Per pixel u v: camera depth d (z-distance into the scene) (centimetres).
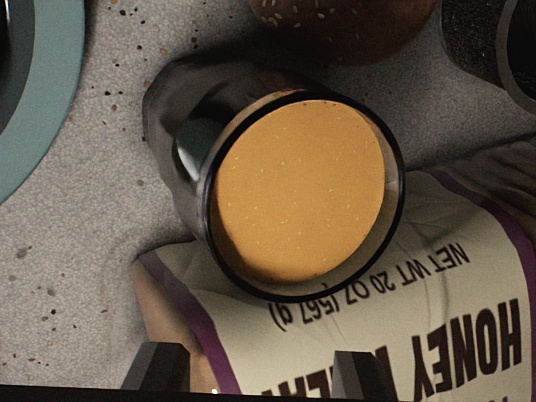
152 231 47.7
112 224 46.5
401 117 51.5
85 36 42.2
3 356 46.9
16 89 40.4
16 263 45.2
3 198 42.0
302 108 36.7
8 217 44.1
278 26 43.1
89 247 46.5
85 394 12.9
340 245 40.2
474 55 48.2
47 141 41.8
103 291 47.8
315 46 44.1
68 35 40.4
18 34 39.5
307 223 39.0
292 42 43.8
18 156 41.6
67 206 45.1
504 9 44.5
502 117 54.5
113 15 42.4
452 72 51.7
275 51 46.6
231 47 45.5
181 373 18.0
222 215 37.0
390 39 45.1
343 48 44.6
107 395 13.0
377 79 49.8
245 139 36.1
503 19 44.7
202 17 44.2
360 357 19.5
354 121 37.9
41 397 12.7
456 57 50.4
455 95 52.4
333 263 40.4
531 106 47.6
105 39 42.7
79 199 45.3
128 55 43.4
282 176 37.5
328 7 43.3
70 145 44.0
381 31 44.7
